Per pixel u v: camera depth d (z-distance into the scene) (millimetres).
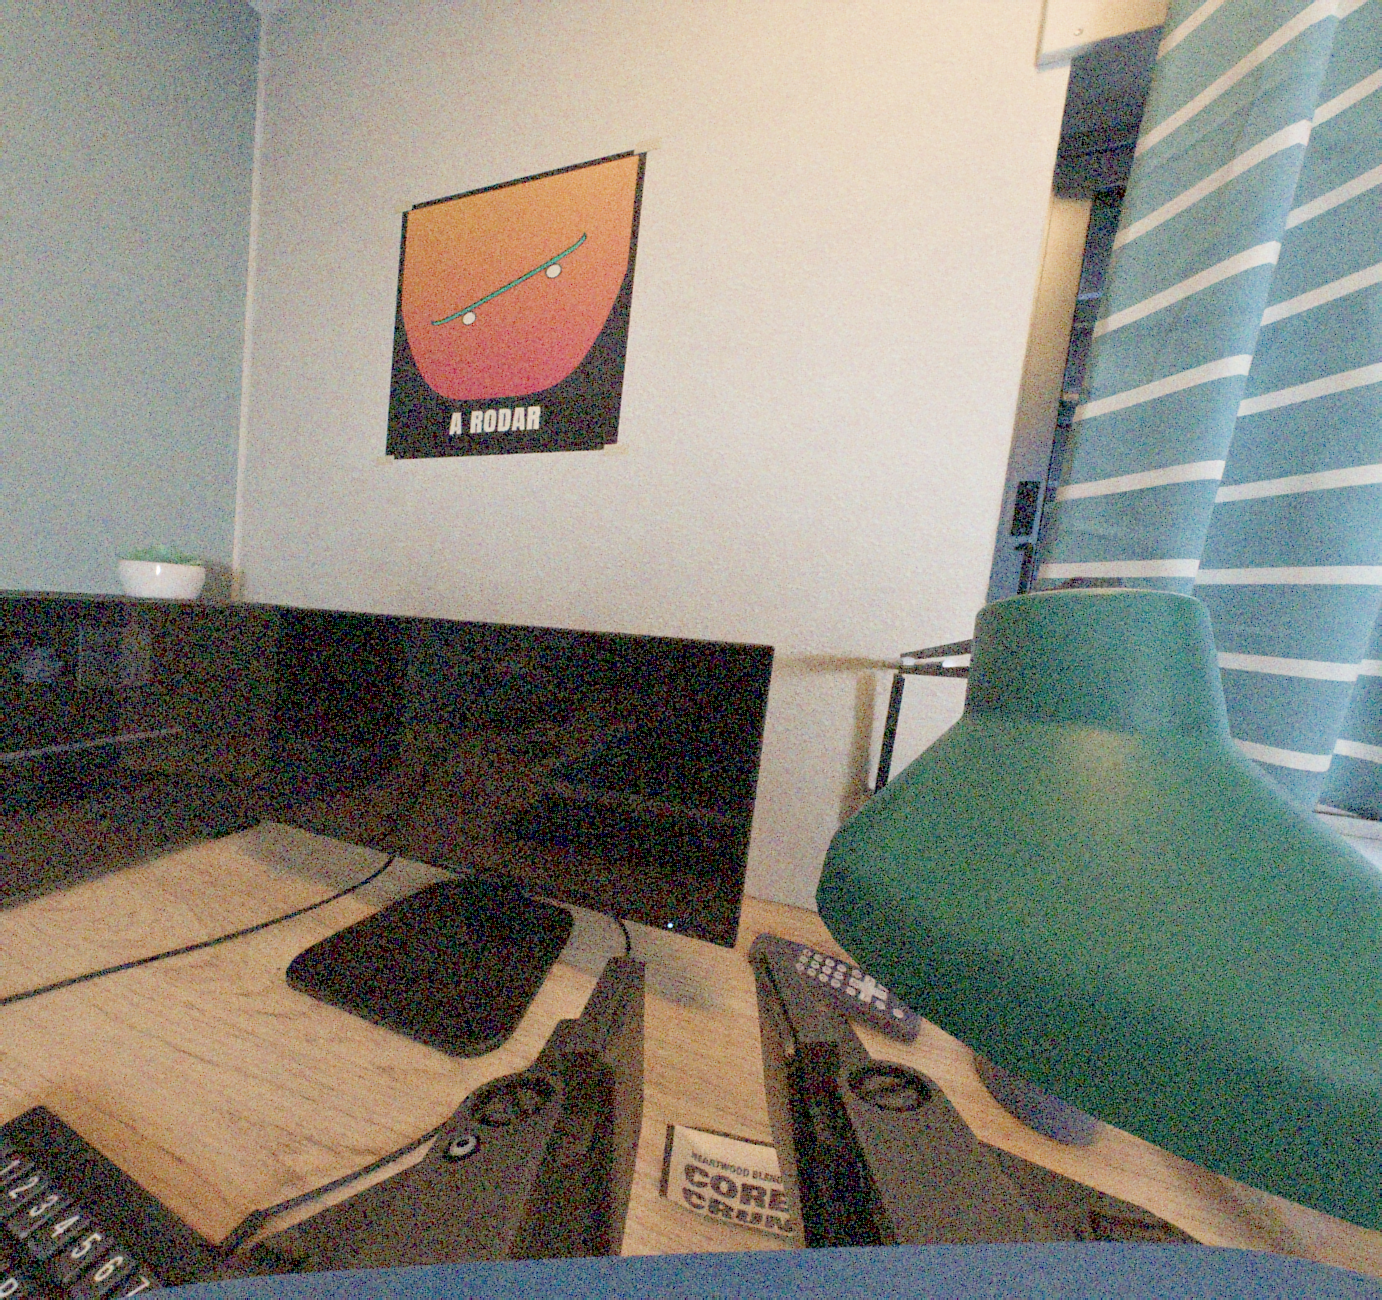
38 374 602
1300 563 337
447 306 672
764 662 346
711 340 560
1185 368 331
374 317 713
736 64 542
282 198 763
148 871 532
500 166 639
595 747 390
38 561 621
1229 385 311
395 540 713
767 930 500
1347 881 79
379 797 463
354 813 474
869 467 512
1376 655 366
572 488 621
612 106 589
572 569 624
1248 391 367
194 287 729
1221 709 106
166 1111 292
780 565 543
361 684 465
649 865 379
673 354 574
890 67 495
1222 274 315
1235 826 85
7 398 583
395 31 686
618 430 598
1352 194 322
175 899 488
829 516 525
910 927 92
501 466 653
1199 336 324
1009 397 471
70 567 648
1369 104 317
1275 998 65
